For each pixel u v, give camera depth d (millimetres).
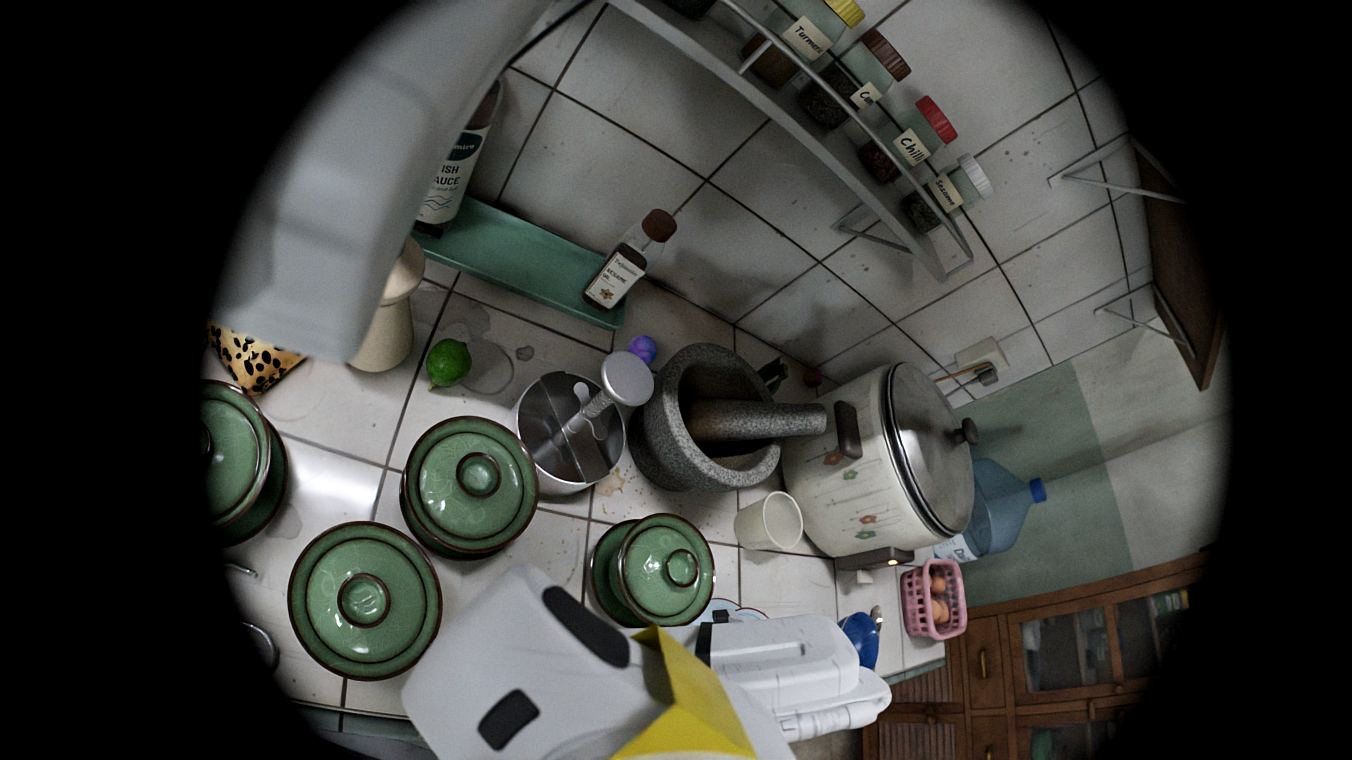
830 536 568
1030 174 411
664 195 481
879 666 618
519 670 96
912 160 352
